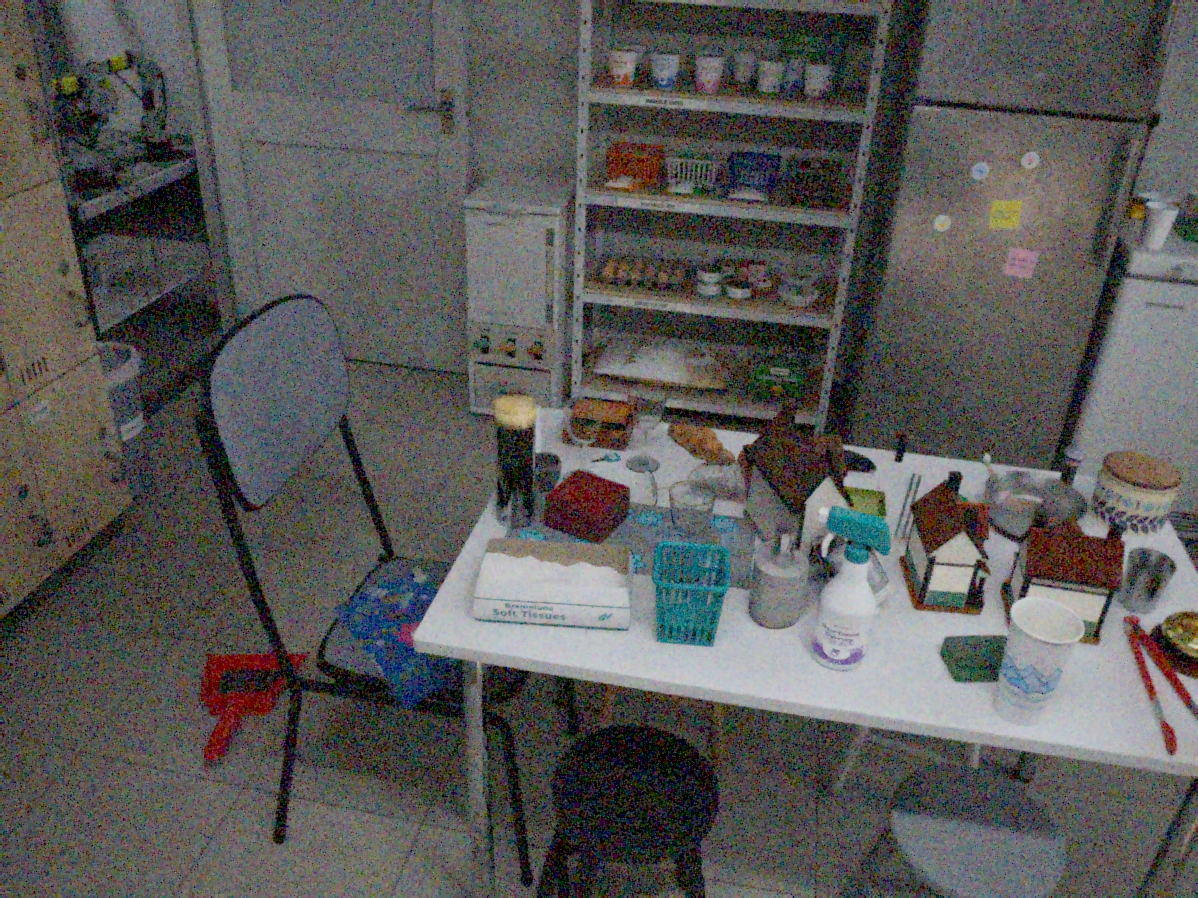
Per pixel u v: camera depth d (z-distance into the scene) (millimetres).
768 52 3225
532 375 3434
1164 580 1467
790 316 3242
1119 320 2719
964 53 2467
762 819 2053
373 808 2042
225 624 2530
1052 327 2753
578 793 1537
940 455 3008
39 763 2103
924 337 2841
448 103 3369
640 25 3264
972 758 1972
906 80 2745
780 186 3307
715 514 1713
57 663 2377
